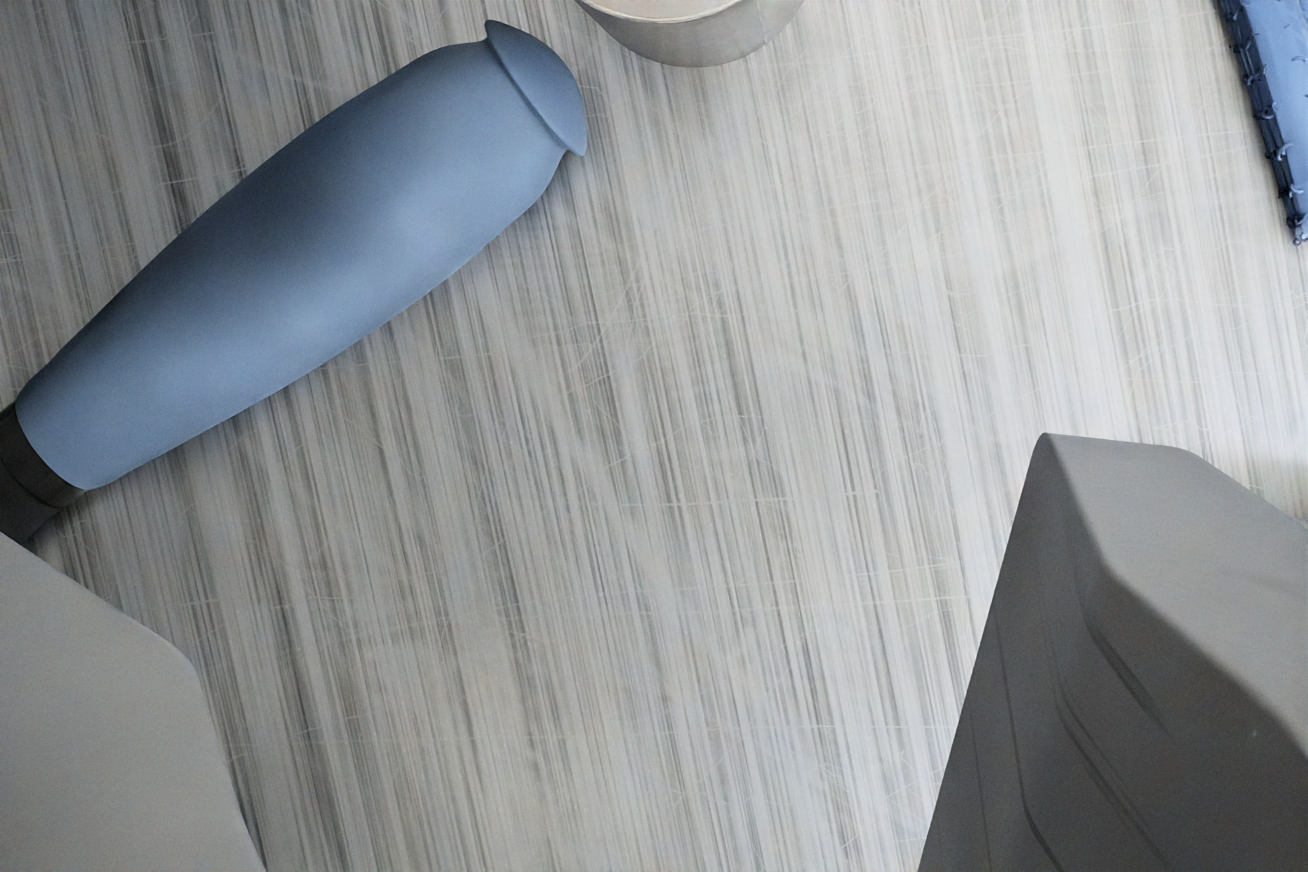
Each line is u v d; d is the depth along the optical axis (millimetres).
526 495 375
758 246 367
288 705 383
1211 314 362
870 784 377
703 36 311
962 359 366
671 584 375
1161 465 149
